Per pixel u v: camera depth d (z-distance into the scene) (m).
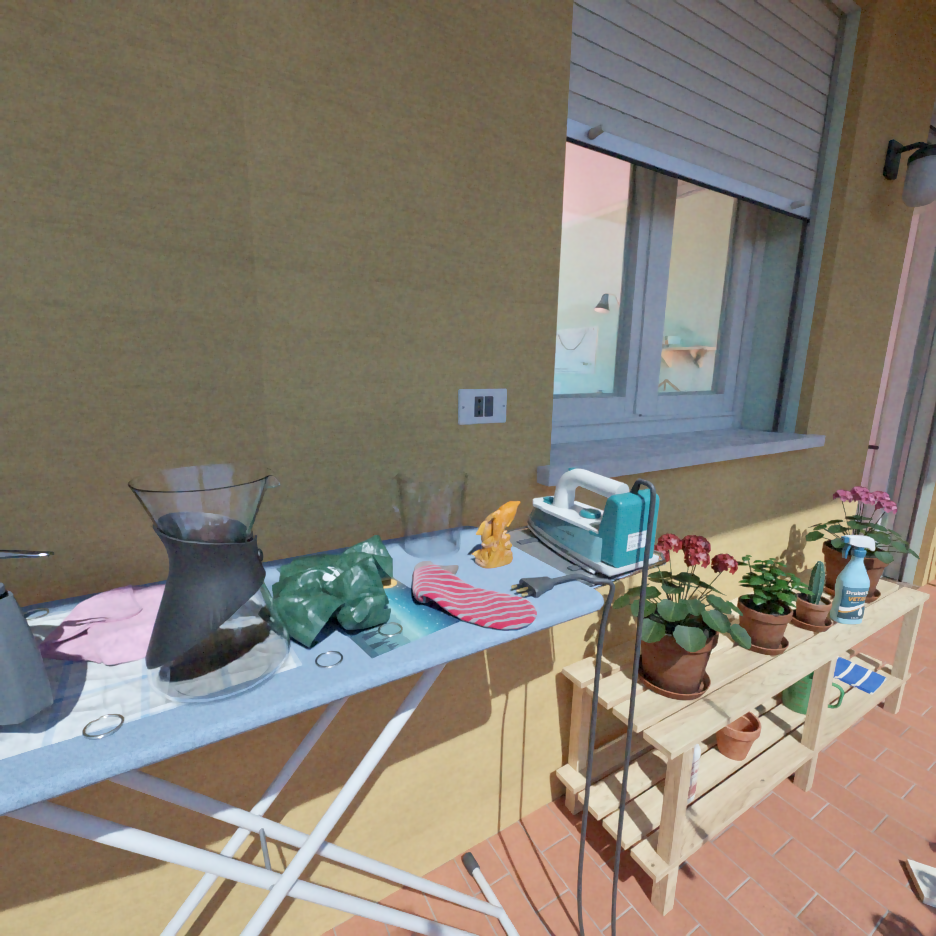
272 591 0.644
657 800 1.194
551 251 0.998
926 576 2.748
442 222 0.865
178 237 0.671
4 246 0.584
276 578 0.723
